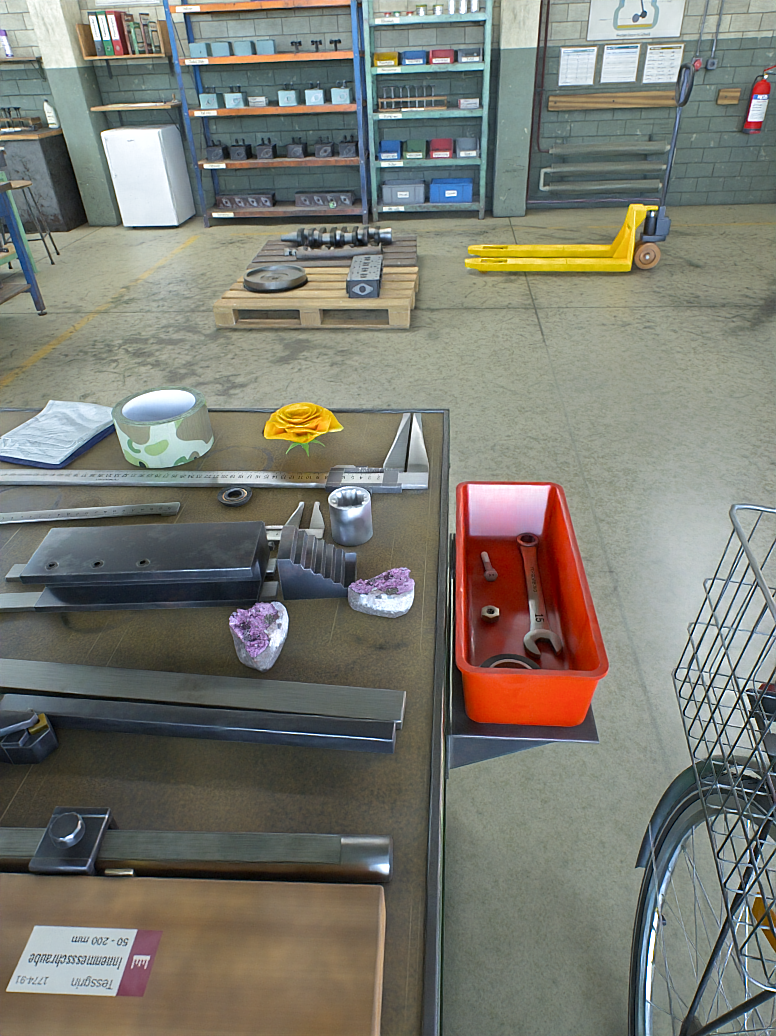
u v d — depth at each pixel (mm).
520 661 603
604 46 5834
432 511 714
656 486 2528
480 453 2776
